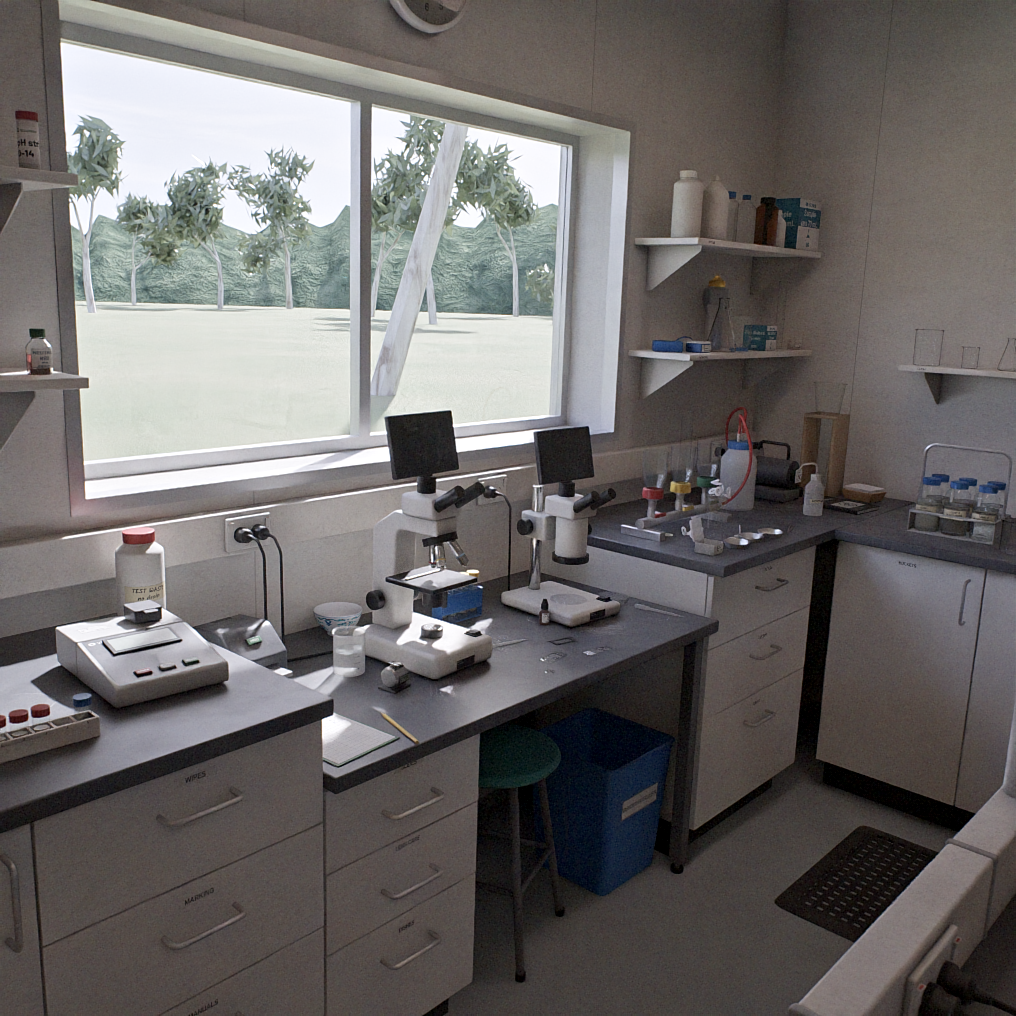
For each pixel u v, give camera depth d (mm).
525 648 2442
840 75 3646
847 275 3727
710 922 2636
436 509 2200
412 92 2666
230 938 1685
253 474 2372
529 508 3103
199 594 2281
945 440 3571
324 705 1715
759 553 2833
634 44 3110
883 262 3633
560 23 2850
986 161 3361
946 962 981
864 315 3704
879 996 880
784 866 2911
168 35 2144
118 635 1790
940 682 3042
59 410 1976
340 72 2450
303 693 1744
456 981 2163
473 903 2162
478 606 2665
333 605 2545
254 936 1723
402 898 1989
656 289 3414
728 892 2773
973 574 2935
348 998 1922
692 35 3327
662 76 3243
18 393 1779
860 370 3742
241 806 1656
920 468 3642
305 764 1744
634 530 2981
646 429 3508
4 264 1856
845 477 3836
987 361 3442
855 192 3666
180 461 2412
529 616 2687
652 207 3319
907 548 3025
